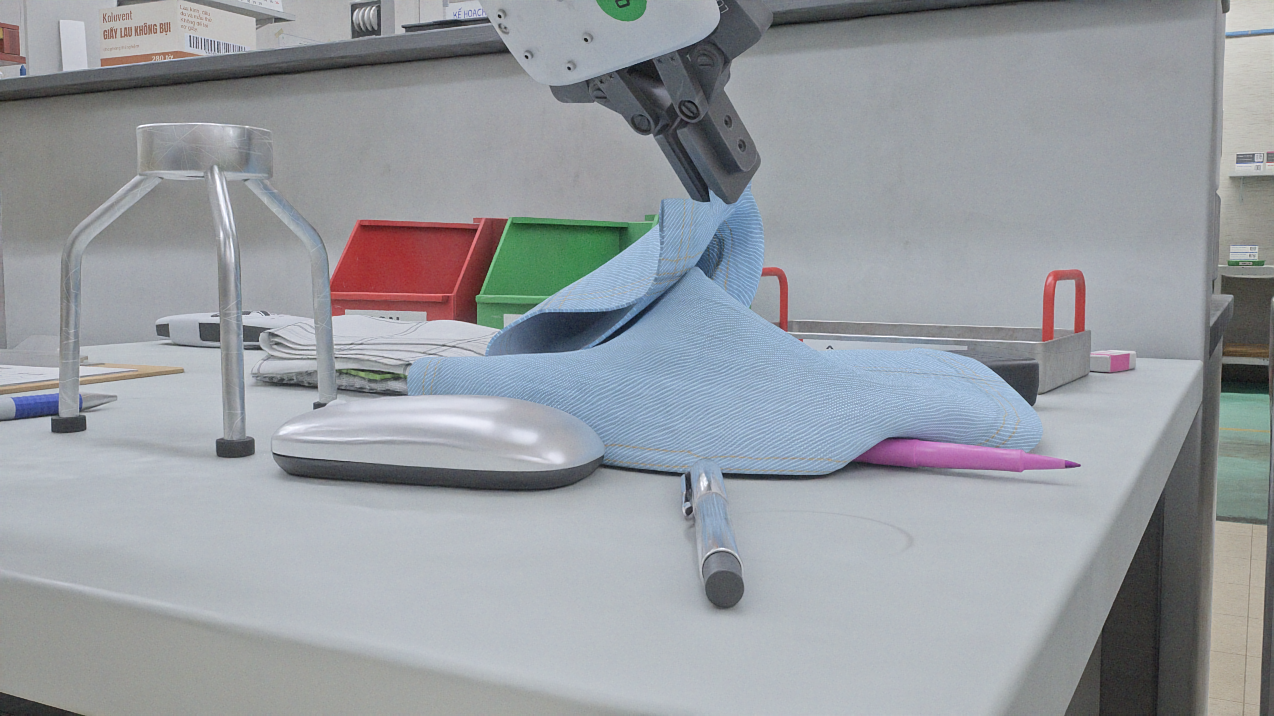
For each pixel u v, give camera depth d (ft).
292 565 0.914
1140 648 2.611
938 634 0.748
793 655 0.709
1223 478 14.694
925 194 2.971
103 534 1.016
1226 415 20.433
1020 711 0.682
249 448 1.406
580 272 3.011
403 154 3.743
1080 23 2.772
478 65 3.585
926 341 2.113
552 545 0.977
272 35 15.126
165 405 1.881
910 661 0.699
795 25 3.103
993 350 2.050
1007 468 1.256
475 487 1.206
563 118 3.456
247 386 2.151
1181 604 2.756
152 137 1.493
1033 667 0.717
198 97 4.155
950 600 0.822
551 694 0.663
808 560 0.929
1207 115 2.660
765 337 1.419
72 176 4.501
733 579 0.794
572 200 3.461
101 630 0.842
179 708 0.808
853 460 1.344
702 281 1.524
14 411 1.709
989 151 2.890
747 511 1.106
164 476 1.280
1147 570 2.592
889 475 1.286
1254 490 13.948
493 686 0.681
